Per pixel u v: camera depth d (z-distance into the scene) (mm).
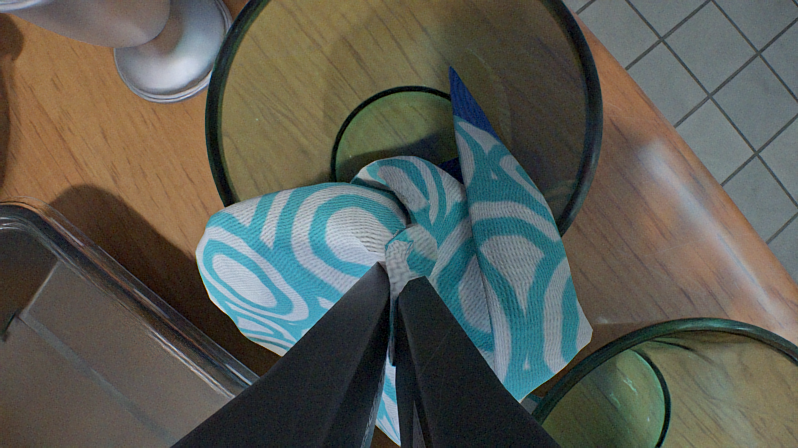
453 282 100
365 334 71
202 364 149
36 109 197
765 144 1059
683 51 1077
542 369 95
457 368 65
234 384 149
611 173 185
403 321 75
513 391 94
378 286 84
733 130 1064
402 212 95
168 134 193
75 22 128
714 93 1070
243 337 188
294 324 128
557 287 96
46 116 196
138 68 186
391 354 88
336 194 96
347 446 65
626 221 184
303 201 98
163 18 159
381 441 184
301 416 55
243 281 113
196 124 193
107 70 196
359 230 90
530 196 103
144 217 192
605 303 183
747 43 1071
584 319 99
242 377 152
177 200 192
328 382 61
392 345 86
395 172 97
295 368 63
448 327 73
